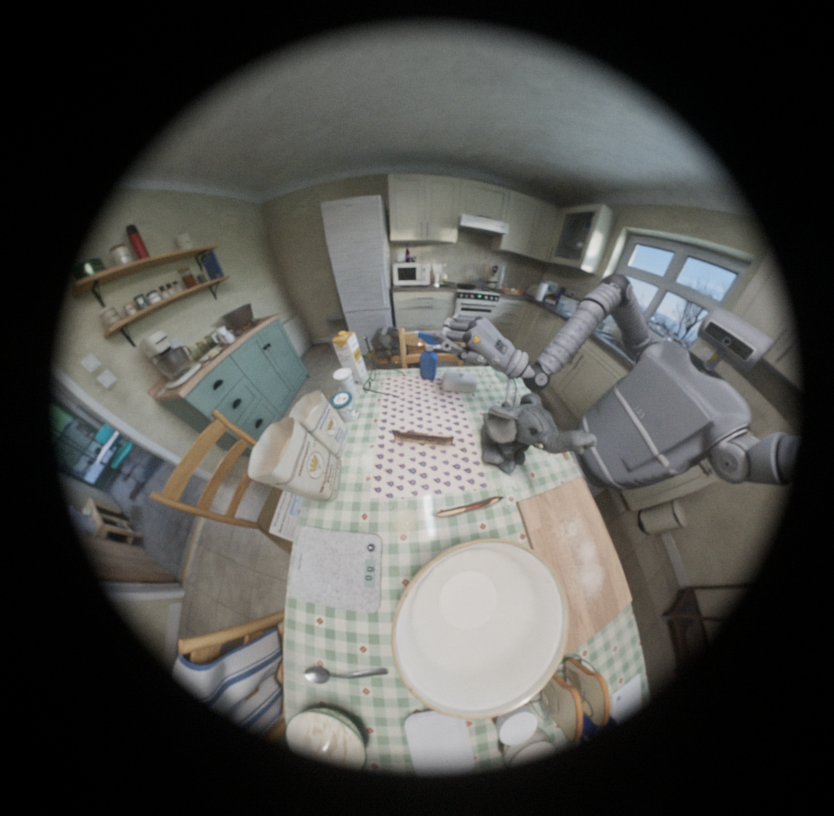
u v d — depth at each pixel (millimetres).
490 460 383
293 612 142
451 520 325
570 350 330
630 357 445
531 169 708
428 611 173
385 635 147
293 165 543
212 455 789
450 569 232
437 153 728
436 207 1164
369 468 408
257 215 858
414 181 946
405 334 762
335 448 390
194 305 581
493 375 723
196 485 695
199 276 513
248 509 736
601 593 139
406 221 1257
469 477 396
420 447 457
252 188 572
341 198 1097
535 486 373
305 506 317
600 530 245
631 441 365
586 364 1144
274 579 484
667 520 404
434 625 155
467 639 134
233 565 439
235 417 795
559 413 1517
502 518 323
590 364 1097
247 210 712
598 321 292
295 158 472
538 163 595
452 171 985
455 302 1800
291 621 126
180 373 428
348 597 186
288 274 1607
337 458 395
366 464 416
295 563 210
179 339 513
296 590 171
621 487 379
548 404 1611
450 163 875
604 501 831
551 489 348
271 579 478
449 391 630
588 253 977
